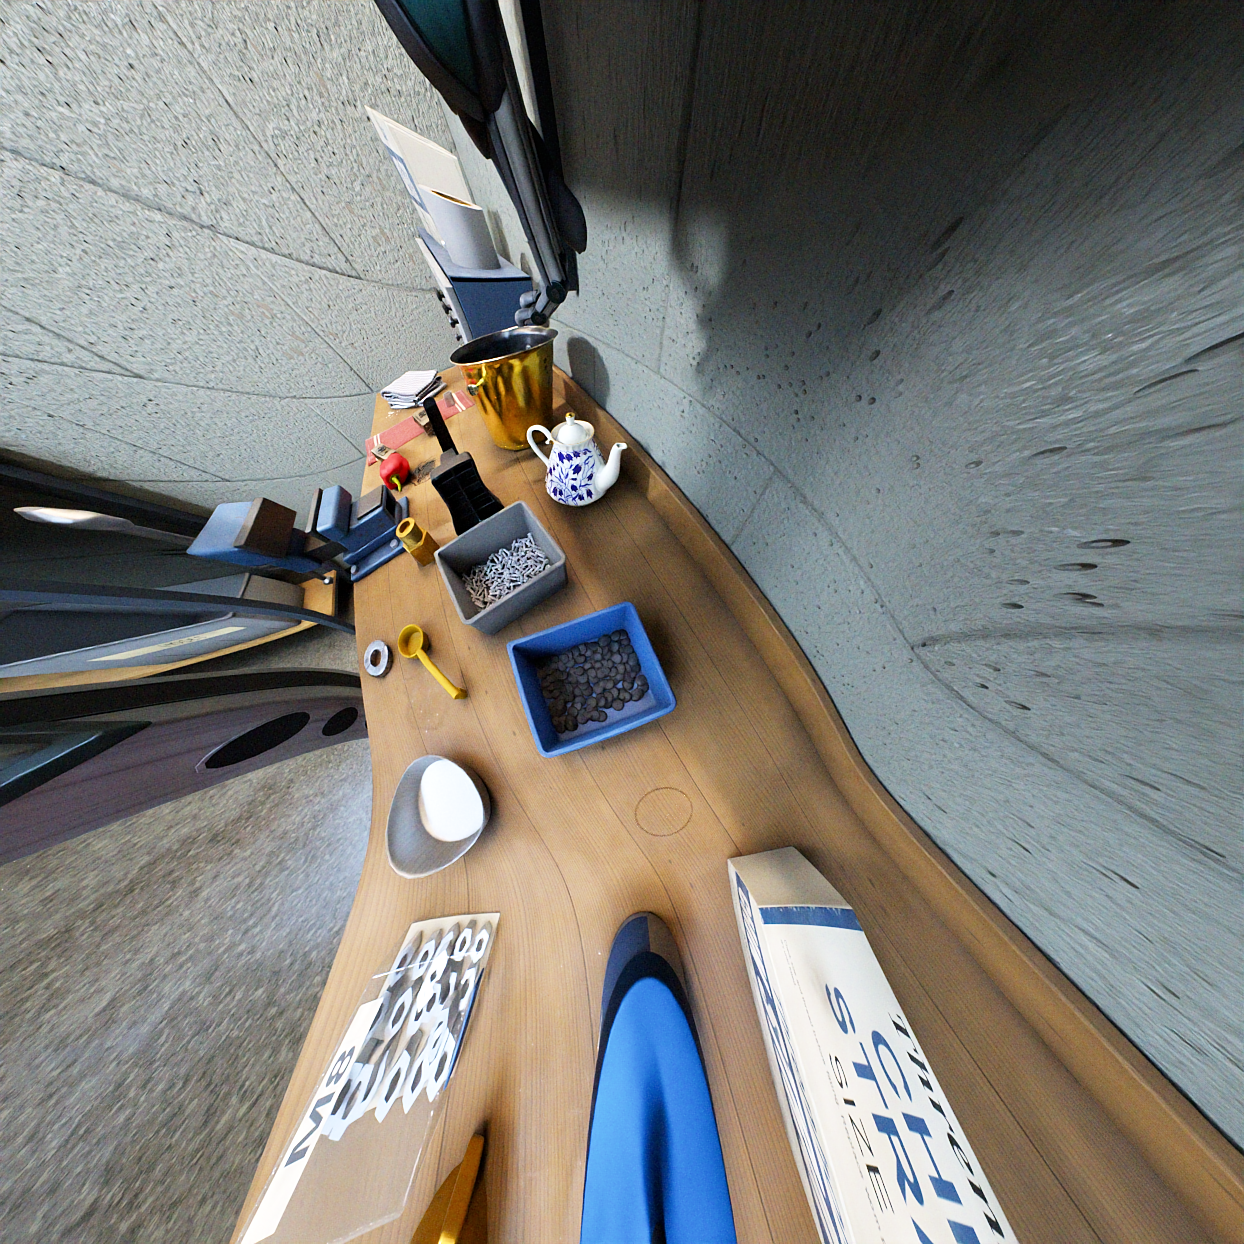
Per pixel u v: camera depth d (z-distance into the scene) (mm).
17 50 515
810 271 134
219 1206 664
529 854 251
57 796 292
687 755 325
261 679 427
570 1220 191
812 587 276
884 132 114
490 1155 196
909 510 144
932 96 107
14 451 727
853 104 119
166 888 823
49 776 284
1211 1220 212
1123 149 91
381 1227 192
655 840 270
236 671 452
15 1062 749
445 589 410
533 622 395
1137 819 141
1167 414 94
